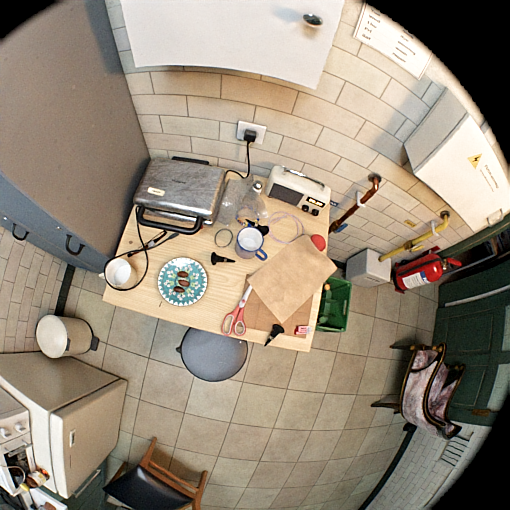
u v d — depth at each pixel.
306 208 0.779
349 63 0.262
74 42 0.197
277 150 0.704
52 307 1.364
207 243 0.818
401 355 1.433
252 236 0.789
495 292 0.603
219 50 0.262
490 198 0.186
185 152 0.838
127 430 1.362
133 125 0.659
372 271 1.096
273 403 1.404
